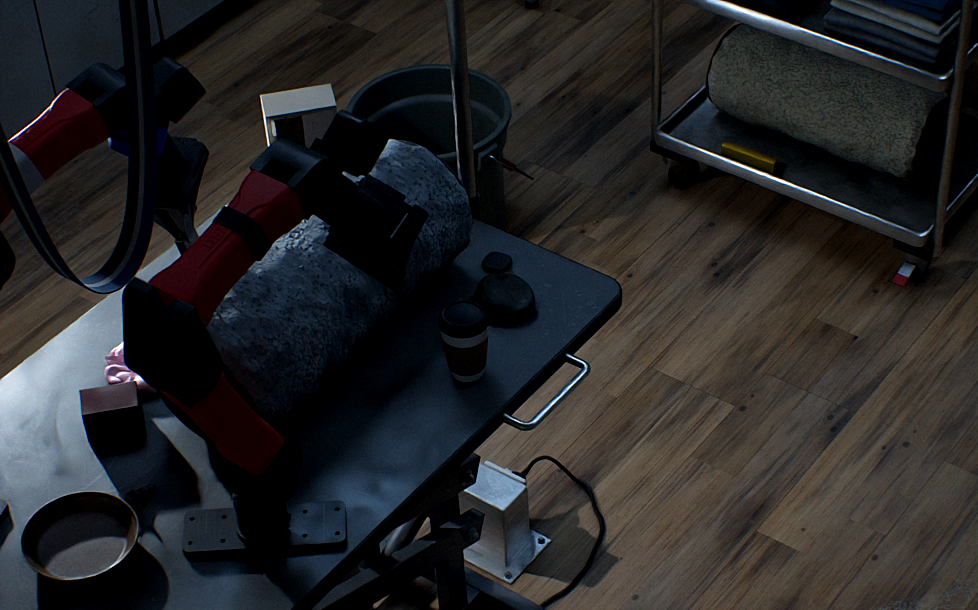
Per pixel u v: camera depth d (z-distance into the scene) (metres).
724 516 3.390
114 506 2.412
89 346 2.659
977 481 3.423
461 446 2.489
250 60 4.508
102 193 4.155
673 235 3.967
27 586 2.338
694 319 3.775
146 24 2.145
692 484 3.450
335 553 2.360
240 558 2.360
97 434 2.512
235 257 2.082
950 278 3.833
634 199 4.060
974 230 3.940
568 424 3.576
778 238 3.946
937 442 3.499
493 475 3.283
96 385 2.600
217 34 4.597
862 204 3.806
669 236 3.965
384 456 2.480
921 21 3.467
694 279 3.863
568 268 2.739
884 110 3.747
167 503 2.433
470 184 2.823
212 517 2.398
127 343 2.089
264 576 2.337
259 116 4.339
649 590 3.273
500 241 2.789
